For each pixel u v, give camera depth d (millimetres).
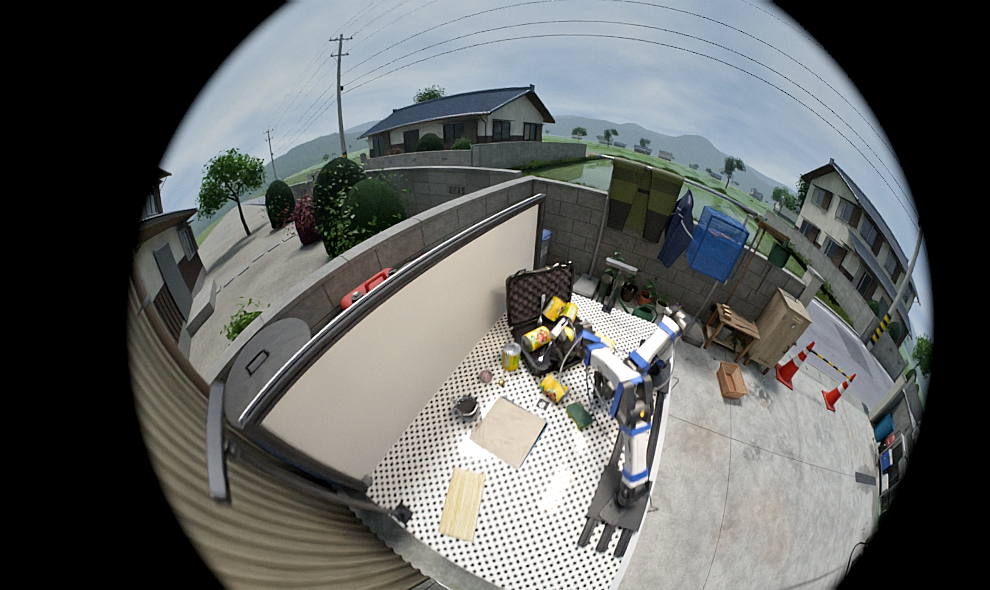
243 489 300
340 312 1164
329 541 540
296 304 884
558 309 1093
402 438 779
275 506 409
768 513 983
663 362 901
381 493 615
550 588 448
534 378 1028
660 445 817
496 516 624
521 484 710
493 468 744
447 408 894
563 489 703
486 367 1052
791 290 1764
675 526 1139
